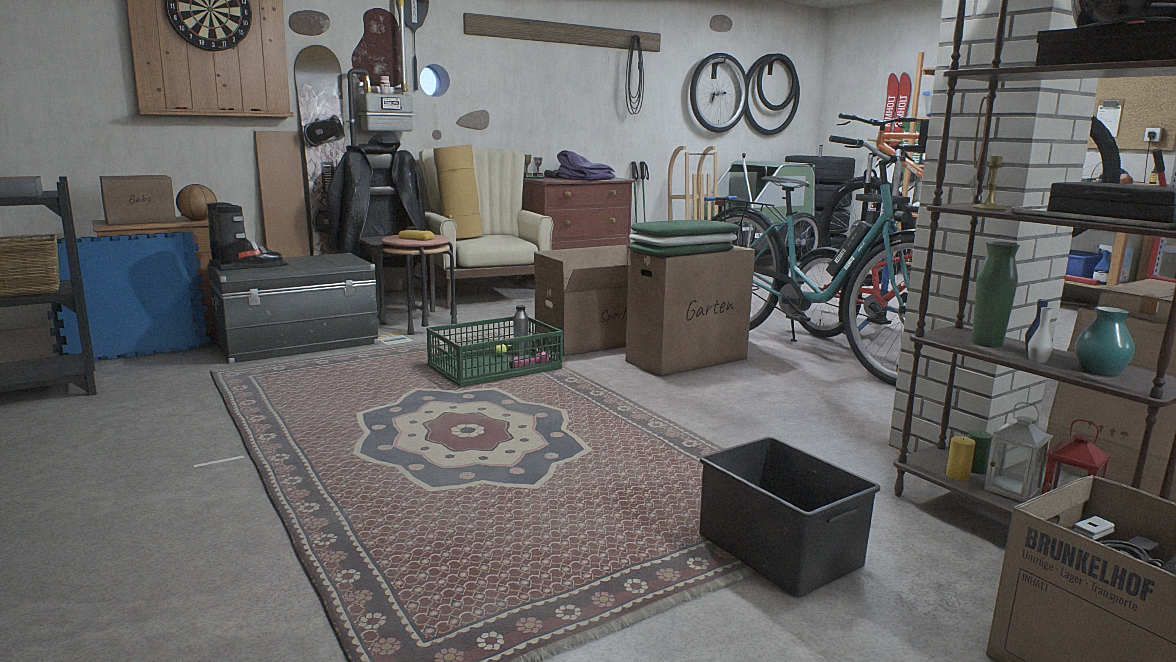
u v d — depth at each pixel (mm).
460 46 5270
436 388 3373
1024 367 2039
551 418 3051
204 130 4523
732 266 3723
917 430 2749
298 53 4713
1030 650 1610
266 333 3743
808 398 3361
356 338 4000
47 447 2686
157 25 4225
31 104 4039
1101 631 1479
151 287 3776
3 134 4001
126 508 2274
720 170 6832
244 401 3164
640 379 3574
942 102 2515
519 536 2160
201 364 3659
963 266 2525
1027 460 2146
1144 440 1832
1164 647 1385
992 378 2487
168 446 2721
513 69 5525
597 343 4004
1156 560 1635
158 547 2069
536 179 5514
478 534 2166
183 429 2876
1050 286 2551
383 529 2181
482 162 5326
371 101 4821
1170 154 4994
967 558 2099
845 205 6858
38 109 4060
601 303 3962
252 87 4555
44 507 2266
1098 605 1479
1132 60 1764
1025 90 2289
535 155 5779
